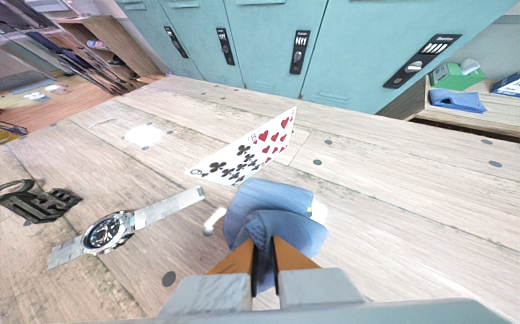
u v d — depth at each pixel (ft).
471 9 0.732
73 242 0.386
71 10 4.051
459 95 1.291
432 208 0.396
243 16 1.263
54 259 0.359
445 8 0.764
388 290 0.298
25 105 6.734
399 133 0.590
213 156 0.240
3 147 0.690
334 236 0.367
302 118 0.695
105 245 0.348
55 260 0.358
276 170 0.508
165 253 0.365
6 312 0.311
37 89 7.968
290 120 0.357
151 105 0.870
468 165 0.475
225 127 0.686
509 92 1.334
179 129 0.698
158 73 4.741
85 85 7.921
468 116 1.204
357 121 0.656
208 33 1.594
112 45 3.794
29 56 8.146
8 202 0.436
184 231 0.396
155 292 0.318
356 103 1.554
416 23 0.856
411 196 0.420
